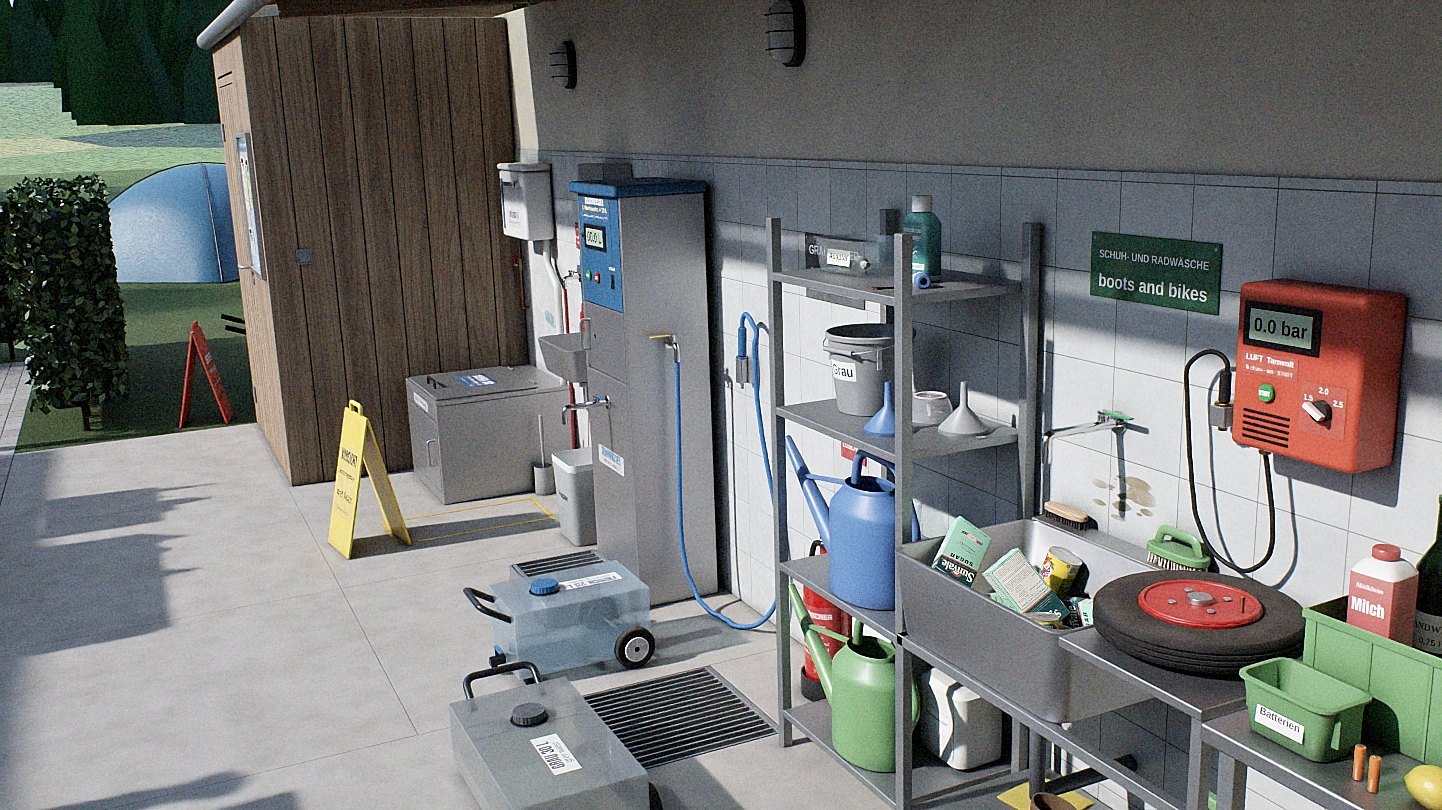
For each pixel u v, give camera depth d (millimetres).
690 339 4481
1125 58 2589
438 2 5399
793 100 3845
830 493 3936
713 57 4301
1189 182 2468
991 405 3134
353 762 3561
